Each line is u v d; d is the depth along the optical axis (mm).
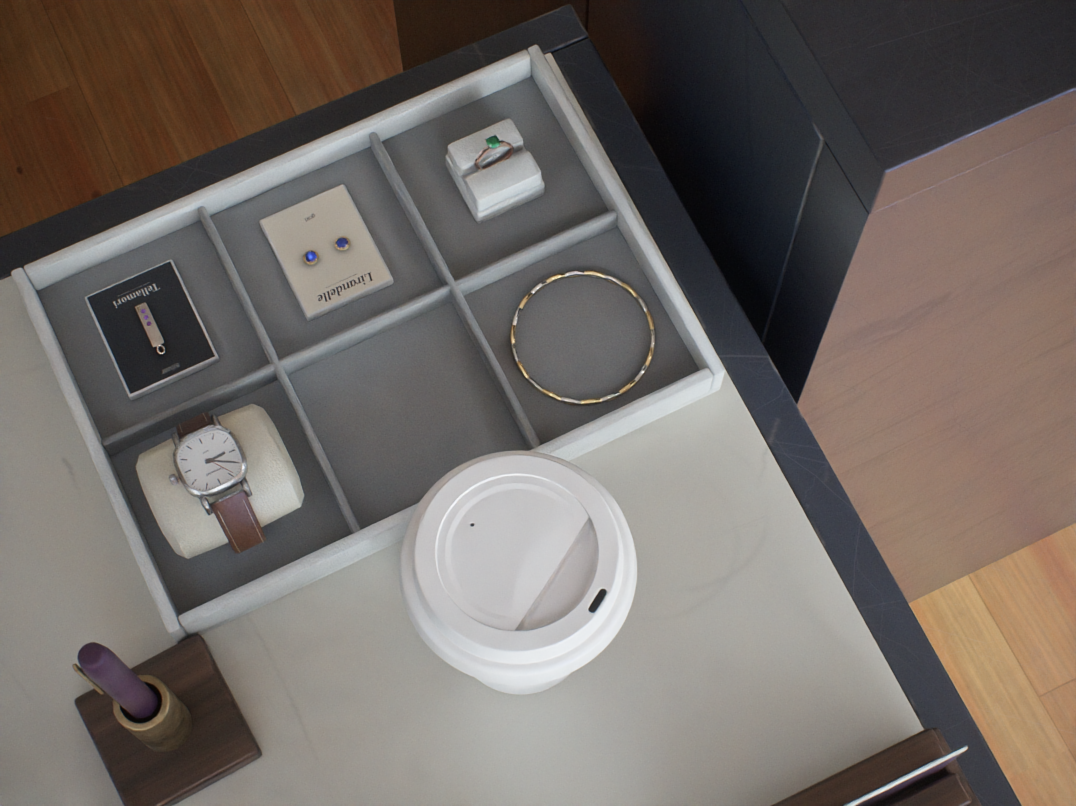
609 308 851
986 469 1302
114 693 682
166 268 851
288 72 1929
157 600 783
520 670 680
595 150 859
